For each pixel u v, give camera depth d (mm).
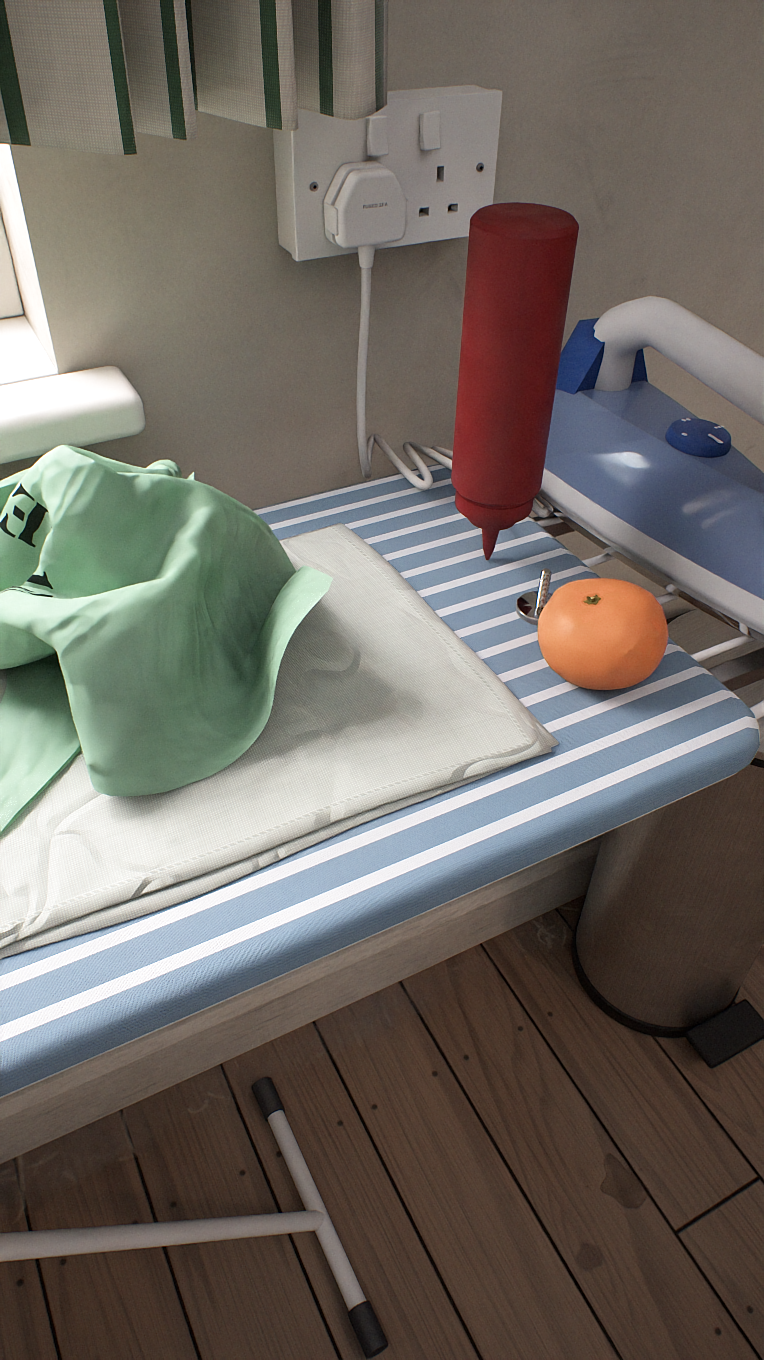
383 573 583
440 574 590
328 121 546
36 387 576
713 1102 1192
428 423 761
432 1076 1214
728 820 960
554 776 463
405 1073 1216
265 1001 1178
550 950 1357
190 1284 1029
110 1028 365
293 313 647
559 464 648
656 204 733
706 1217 1089
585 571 595
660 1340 995
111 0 366
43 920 392
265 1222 985
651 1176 1123
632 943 1164
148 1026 373
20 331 642
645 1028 1249
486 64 602
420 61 582
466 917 1293
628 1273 1044
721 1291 1031
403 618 549
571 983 1317
